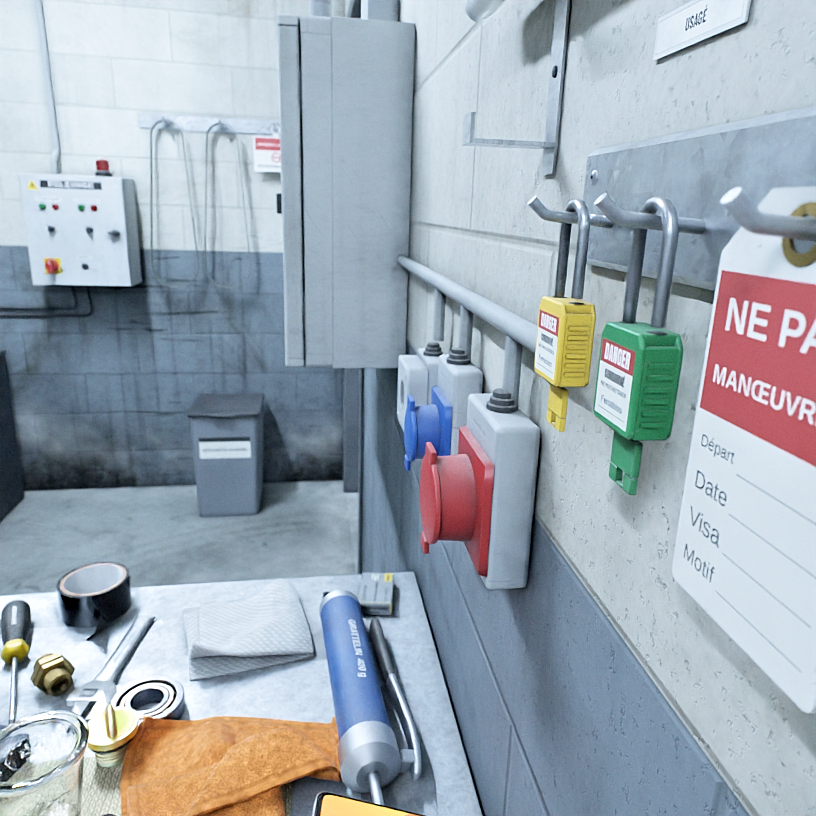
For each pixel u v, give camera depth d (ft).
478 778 2.256
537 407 1.618
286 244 3.553
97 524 9.805
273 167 9.853
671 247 0.837
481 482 1.599
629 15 1.136
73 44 9.199
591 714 1.328
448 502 1.629
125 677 2.705
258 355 10.789
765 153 0.764
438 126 2.813
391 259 3.656
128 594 3.136
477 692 2.254
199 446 9.750
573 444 1.398
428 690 2.680
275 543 9.404
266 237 10.290
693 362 0.956
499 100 1.910
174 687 2.566
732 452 0.721
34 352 10.257
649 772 1.103
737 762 0.874
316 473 11.522
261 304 10.566
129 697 2.503
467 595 2.383
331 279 3.637
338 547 9.347
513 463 1.565
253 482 10.055
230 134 9.804
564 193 1.431
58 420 10.602
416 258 3.440
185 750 2.317
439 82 2.781
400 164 3.522
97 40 9.227
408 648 2.928
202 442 9.735
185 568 8.701
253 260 10.357
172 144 9.727
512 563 1.643
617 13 1.180
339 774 2.201
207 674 2.720
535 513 1.643
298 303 3.650
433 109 2.921
